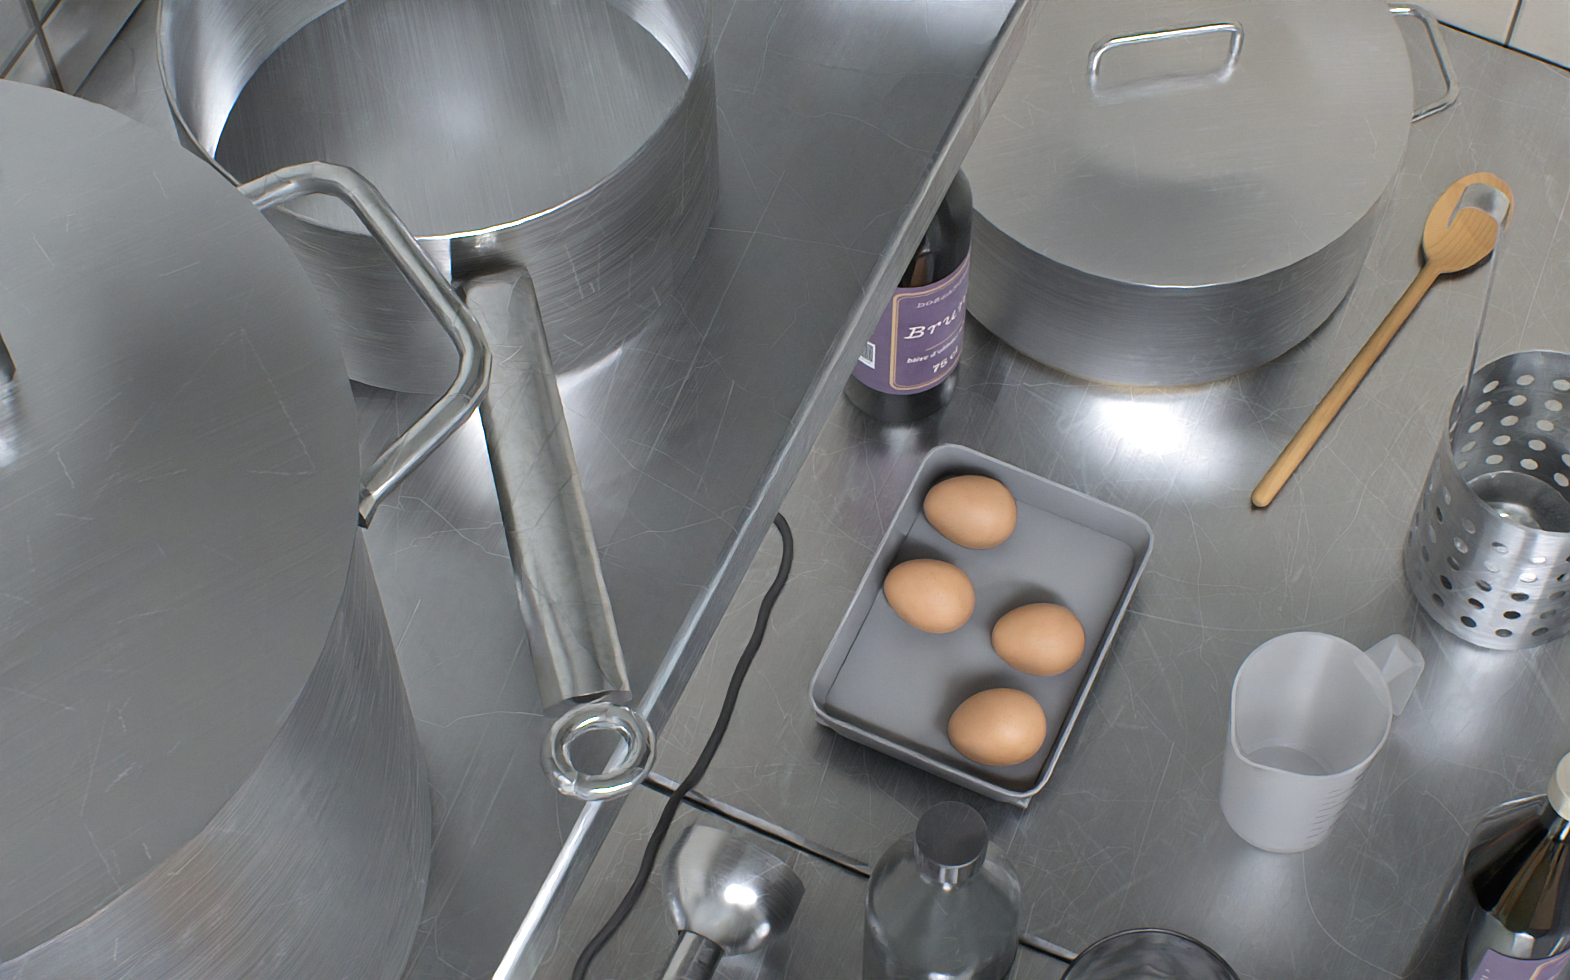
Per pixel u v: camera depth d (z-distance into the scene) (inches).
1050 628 68.07
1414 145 77.26
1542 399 68.96
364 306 33.14
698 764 68.37
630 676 33.04
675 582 33.62
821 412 35.48
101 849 23.45
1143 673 69.80
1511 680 69.73
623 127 36.45
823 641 70.18
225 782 23.76
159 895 24.31
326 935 27.96
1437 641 70.23
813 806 68.12
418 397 34.79
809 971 66.18
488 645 33.22
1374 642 70.21
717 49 37.29
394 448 26.76
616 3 37.29
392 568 33.69
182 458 24.89
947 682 69.15
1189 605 70.68
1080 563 70.68
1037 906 66.95
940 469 71.62
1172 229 69.43
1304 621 70.48
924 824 55.95
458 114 36.54
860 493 72.13
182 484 24.77
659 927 66.67
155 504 24.63
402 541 33.86
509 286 31.36
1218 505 72.00
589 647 28.04
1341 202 70.01
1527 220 76.13
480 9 37.34
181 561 24.46
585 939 66.52
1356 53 72.01
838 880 67.24
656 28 36.96
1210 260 69.18
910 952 57.83
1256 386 73.65
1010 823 67.93
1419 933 66.64
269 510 24.86
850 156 36.49
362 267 32.43
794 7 37.62
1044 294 71.08
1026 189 70.01
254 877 25.65
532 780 32.42
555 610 28.37
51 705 23.75
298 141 36.34
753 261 35.73
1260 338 72.28
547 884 31.87
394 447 26.77
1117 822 67.95
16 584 24.13
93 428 24.88
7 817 23.41
